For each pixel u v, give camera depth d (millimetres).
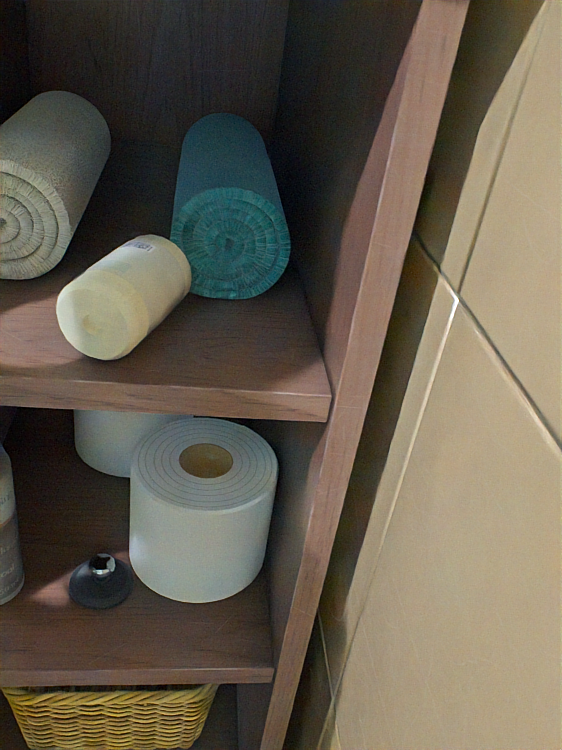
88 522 566
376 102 302
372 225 295
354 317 318
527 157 253
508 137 270
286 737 663
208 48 657
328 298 378
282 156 619
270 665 478
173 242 396
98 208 522
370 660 407
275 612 494
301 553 410
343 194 357
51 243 389
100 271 330
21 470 607
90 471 619
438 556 314
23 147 389
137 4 630
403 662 351
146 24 640
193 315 399
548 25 244
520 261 253
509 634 245
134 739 631
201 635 491
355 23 354
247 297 423
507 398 257
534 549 231
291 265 483
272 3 641
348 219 342
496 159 280
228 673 474
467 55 317
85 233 478
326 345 375
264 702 520
